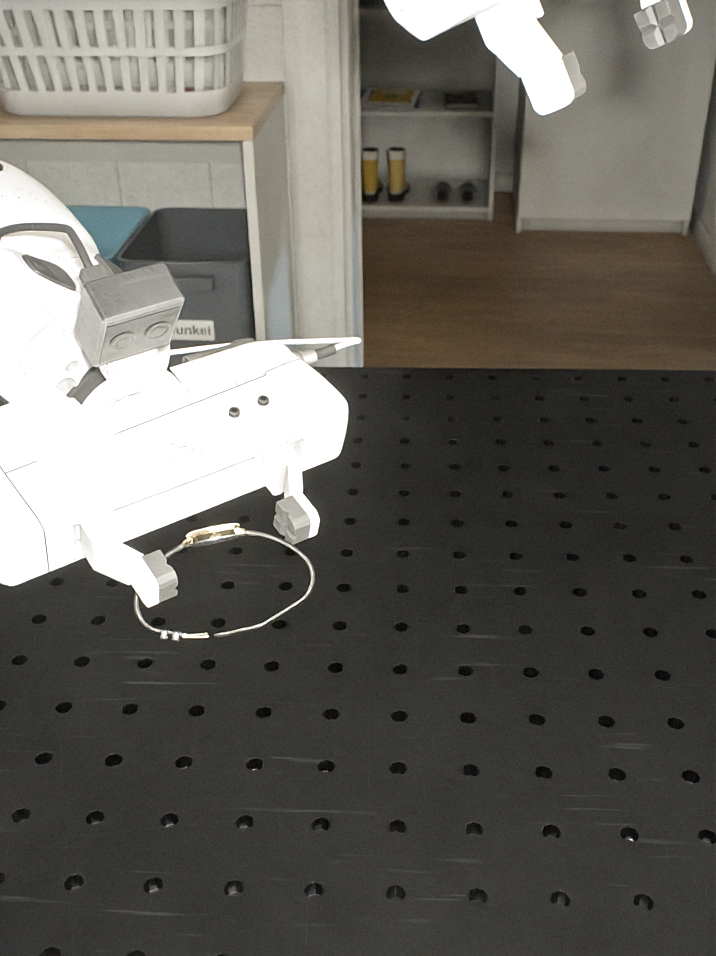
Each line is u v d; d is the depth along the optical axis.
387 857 0.680
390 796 0.722
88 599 0.909
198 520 1.009
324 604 0.899
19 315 0.510
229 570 0.941
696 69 3.510
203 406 0.538
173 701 0.803
